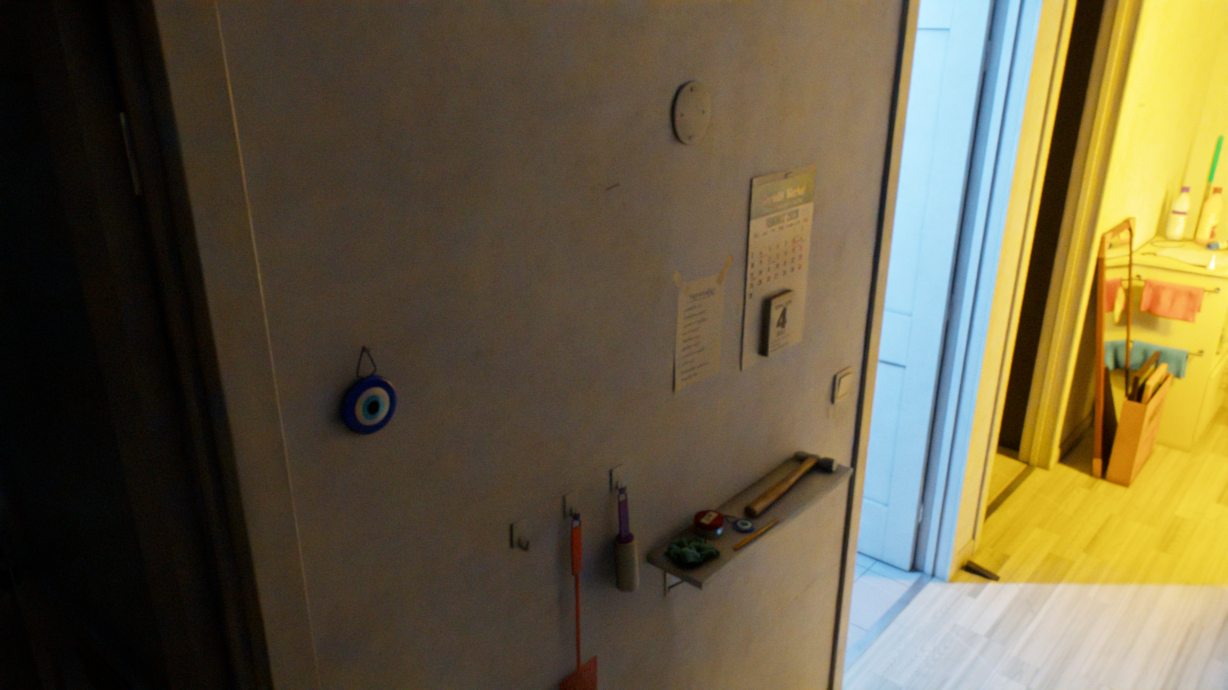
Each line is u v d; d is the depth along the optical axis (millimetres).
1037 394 4051
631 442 1624
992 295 2913
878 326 2289
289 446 1090
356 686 1267
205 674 1222
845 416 2305
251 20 935
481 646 1448
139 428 1095
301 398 1087
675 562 1729
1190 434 4257
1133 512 3780
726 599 2053
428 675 1372
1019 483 3998
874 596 3241
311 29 985
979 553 3495
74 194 1017
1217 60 4655
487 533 1394
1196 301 4030
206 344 1003
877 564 3424
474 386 1297
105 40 1130
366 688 1282
